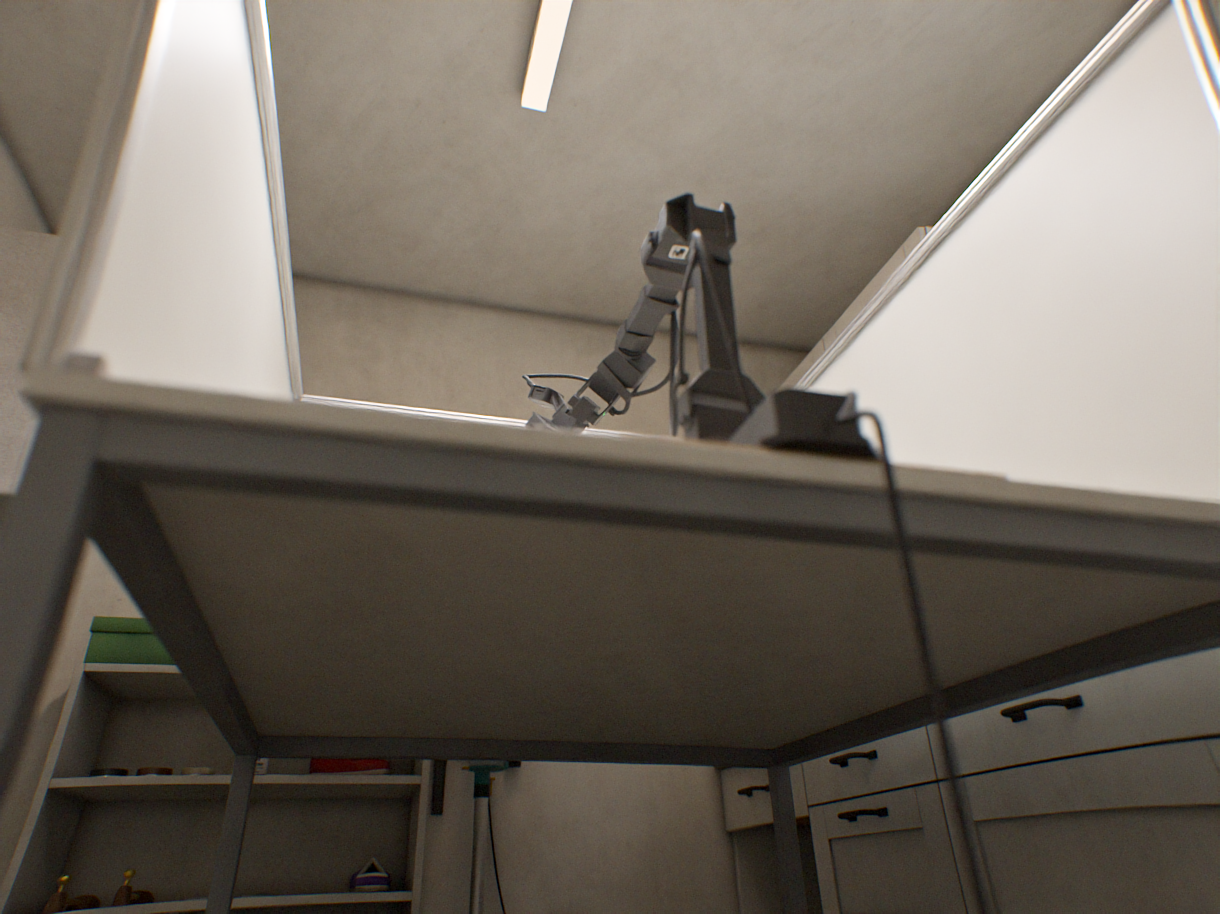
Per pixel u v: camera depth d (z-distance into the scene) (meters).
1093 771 1.278
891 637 1.104
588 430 2.180
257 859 2.150
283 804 2.214
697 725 1.650
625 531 0.782
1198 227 1.090
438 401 2.843
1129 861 1.232
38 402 0.572
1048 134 1.342
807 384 1.979
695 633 1.085
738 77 2.250
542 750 1.773
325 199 2.610
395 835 2.245
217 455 0.584
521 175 2.528
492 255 2.832
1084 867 1.296
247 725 1.465
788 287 3.004
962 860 1.519
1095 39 2.212
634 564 0.860
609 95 2.289
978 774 1.602
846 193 2.618
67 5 2.103
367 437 0.617
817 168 2.527
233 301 1.213
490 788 2.211
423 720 1.569
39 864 1.894
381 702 1.424
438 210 2.650
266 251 1.455
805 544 0.815
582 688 1.359
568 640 1.109
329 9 2.078
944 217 1.529
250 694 1.347
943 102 2.340
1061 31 2.184
